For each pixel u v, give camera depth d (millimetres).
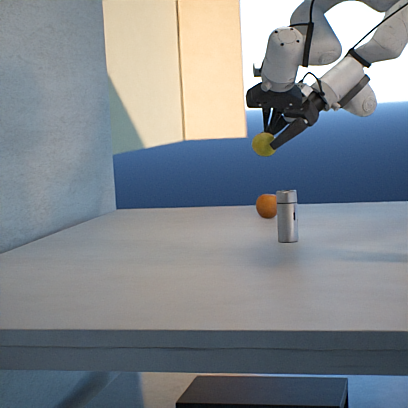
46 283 1877
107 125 3342
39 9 2750
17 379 2525
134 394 2798
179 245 2296
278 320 1452
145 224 2750
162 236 2473
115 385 2900
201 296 1667
